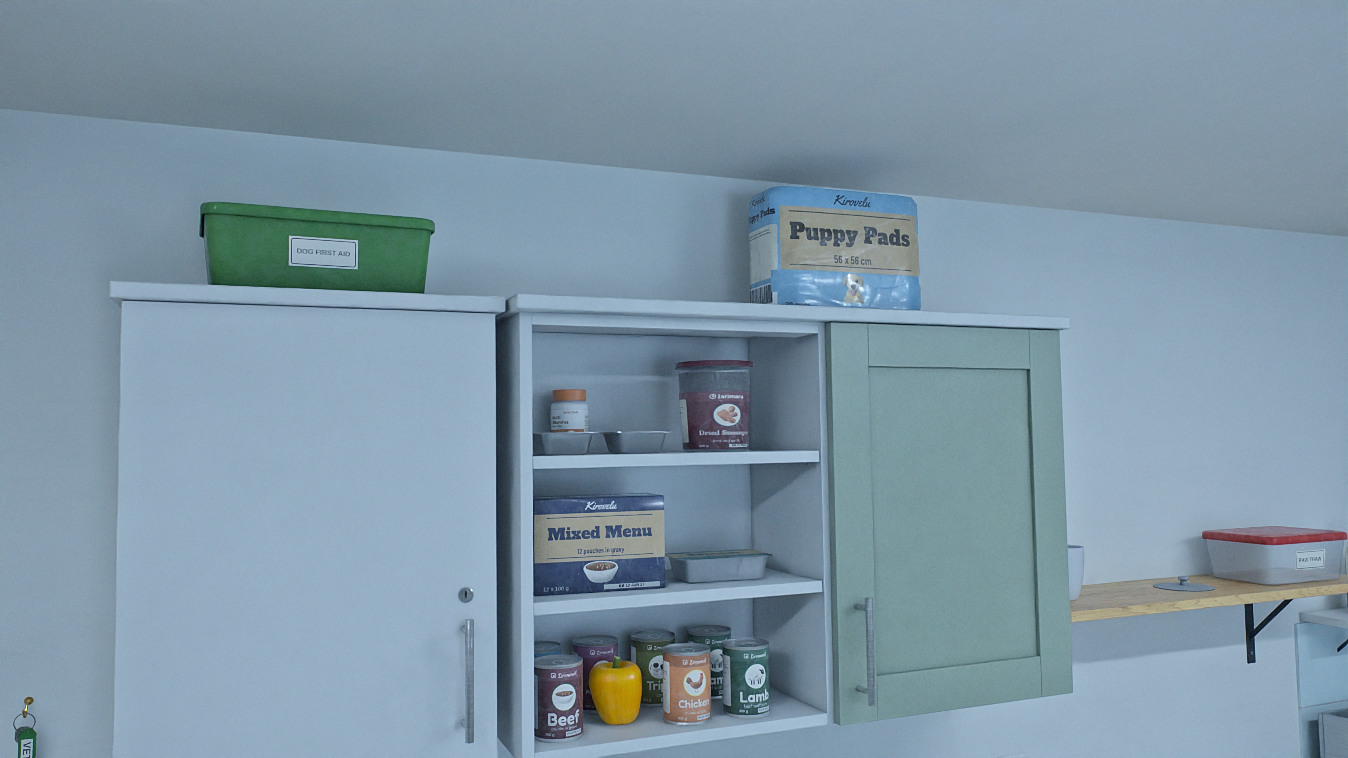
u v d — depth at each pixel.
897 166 1.818
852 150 1.712
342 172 1.614
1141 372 2.246
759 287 1.716
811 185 1.946
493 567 1.417
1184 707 2.233
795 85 1.392
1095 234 2.219
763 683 1.572
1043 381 1.766
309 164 1.595
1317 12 1.175
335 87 1.374
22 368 1.429
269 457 1.315
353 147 1.622
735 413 1.600
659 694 1.637
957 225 2.076
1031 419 1.752
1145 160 1.802
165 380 1.274
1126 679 2.174
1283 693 2.354
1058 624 1.745
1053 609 1.743
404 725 1.359
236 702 1.282
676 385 1.793
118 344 1.477
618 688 1.518
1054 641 1.740
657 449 1.562
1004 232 2.121
